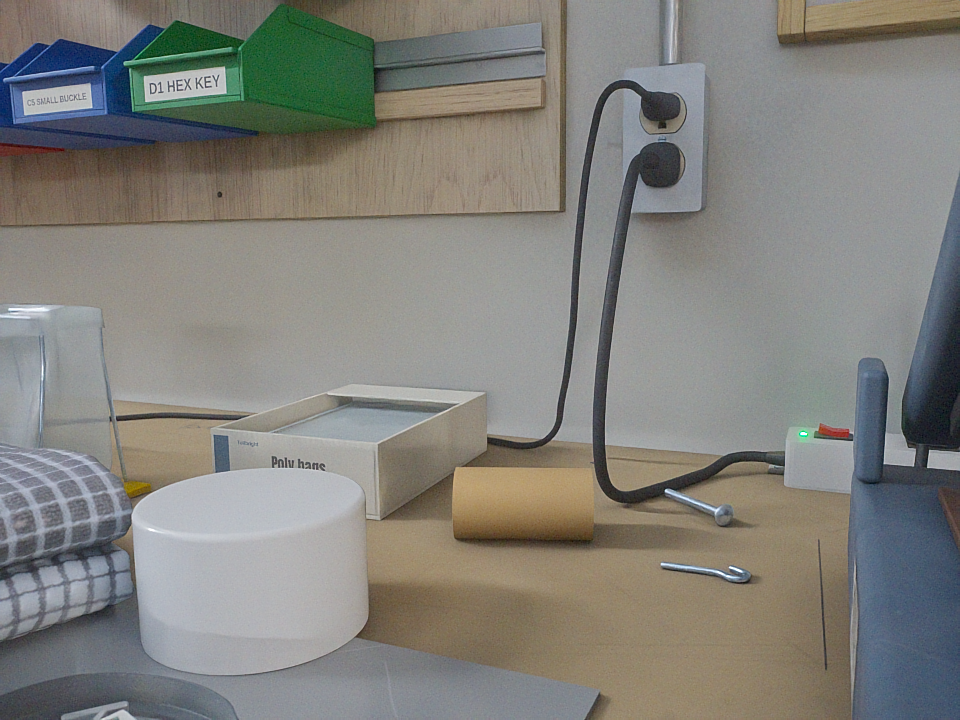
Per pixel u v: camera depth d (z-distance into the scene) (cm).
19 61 69.1
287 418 63.9
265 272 83.8
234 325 86.3
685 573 43.1
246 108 60.5
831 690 31.7
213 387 88.6
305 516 33.8
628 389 70.2
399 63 71.3
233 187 81.6
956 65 57.5
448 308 76.0
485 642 35.8
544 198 68.9
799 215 62.9
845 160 61.1
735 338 66.1
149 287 90.4
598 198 69.0
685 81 60.6
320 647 33.9
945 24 56.1
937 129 58.5
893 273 60.9
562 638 36.1
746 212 64.5
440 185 72.6
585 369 71.5
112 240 91.7
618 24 66.5
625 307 69.3
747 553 45.8
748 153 63.8
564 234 70.6
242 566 32.0
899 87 59.1
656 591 40.9
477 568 44.0
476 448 66.9
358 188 75.9
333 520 33.9
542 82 66.8
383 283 78.4
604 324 50.8
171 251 88.5
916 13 55.5
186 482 38.9
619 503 54.9
